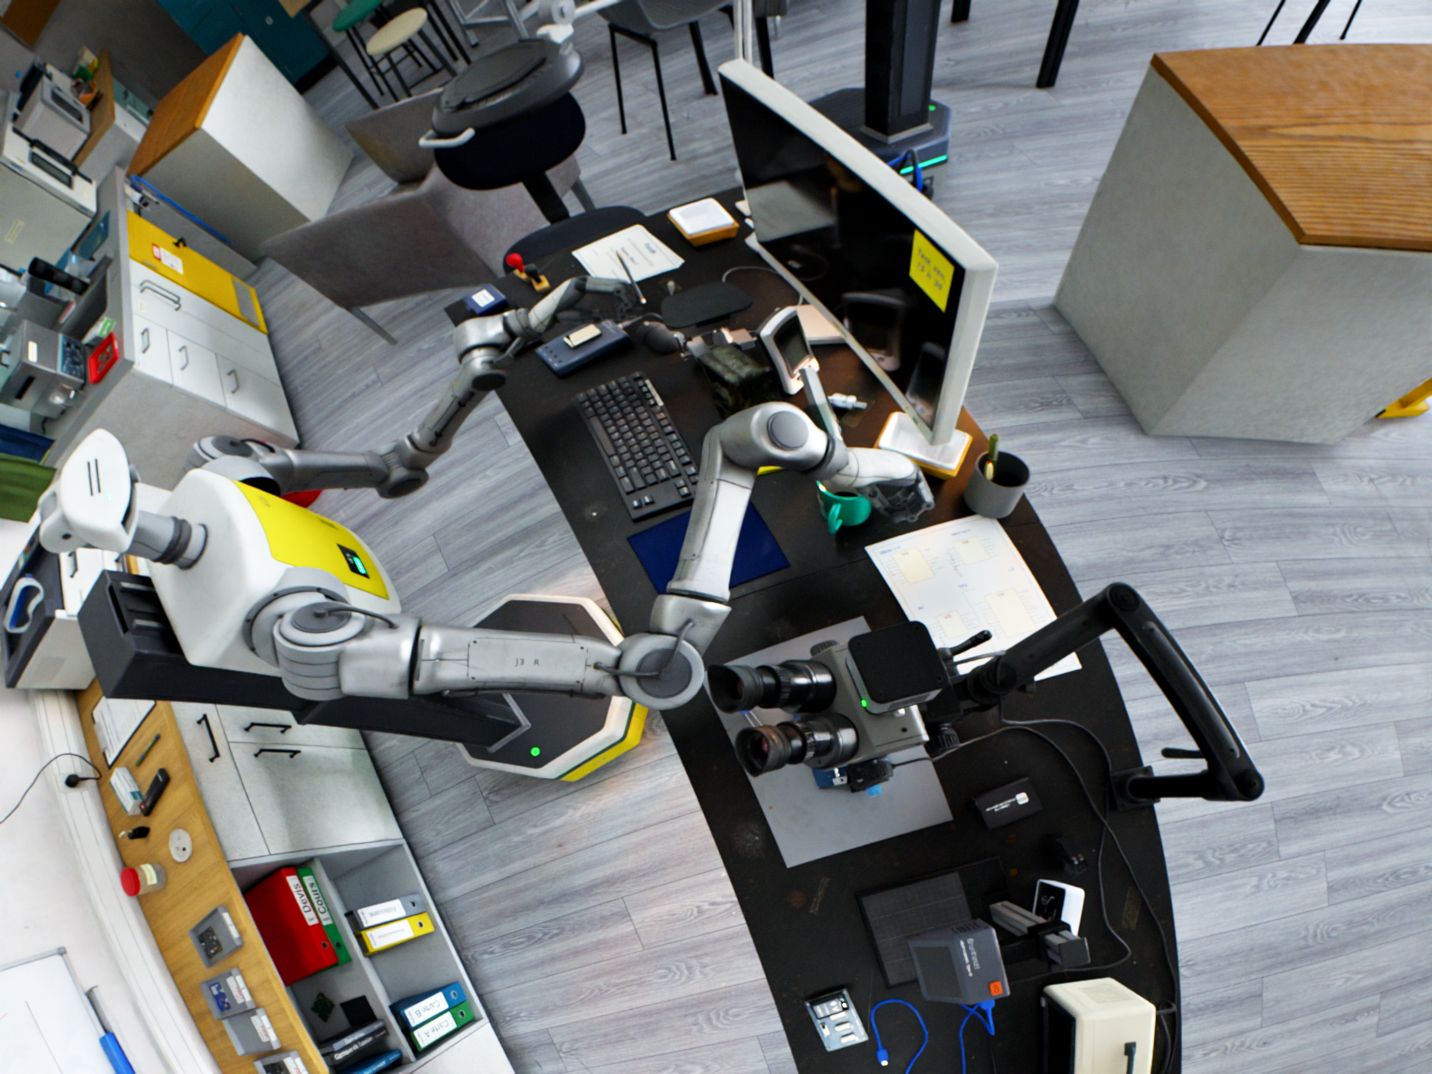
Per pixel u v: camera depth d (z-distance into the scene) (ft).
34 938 3.279
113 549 0.972
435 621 4.958
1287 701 2.828
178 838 3.718
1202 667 3.072
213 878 3.750
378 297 2.356
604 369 1.799
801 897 2.816
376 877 6.054
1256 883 3.603
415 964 6.349
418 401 3.766
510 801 5.556
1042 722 2.112
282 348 3.462
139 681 1.640
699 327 1.299
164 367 2.060
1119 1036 2.077
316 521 1.710
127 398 2.101
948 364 0.895
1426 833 2.529
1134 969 2.389
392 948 6.364
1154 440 2.137
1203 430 1.792
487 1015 6.631
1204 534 2.452
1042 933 1.794
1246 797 1.265
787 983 3.014
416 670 1.744
